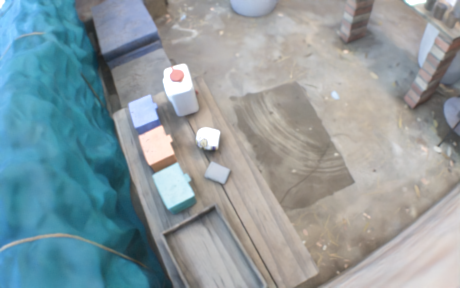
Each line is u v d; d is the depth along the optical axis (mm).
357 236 1549
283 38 2443
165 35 2576
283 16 2617
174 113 1151
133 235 1093
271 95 2108
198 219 914
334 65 2243
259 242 873
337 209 1644
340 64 2247
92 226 878
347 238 1550
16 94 856
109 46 1894
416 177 1701
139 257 1227
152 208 950
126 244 1033
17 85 915
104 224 928
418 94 1853
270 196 948
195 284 809
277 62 2289
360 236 1548
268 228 894
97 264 717
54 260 658
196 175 1005
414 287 206
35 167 730
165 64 1828
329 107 2028
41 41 1202
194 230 896
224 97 2131
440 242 304
